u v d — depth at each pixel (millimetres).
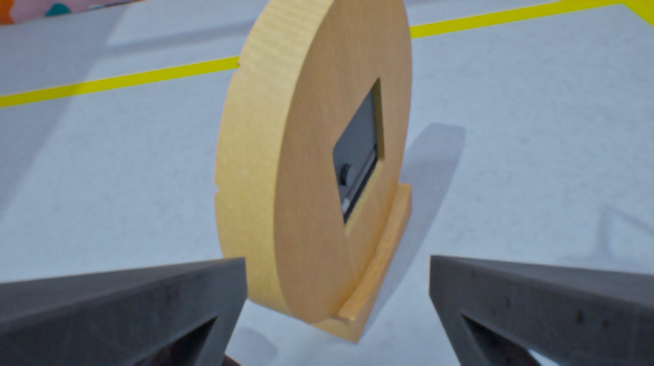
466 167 342
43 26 702
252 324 275
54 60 603
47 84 555
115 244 342
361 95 201
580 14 474
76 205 382
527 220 298
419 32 501
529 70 418
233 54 534
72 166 423
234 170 152
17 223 377
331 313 228
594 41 435
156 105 478
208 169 388
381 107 232
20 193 406
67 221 369
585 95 380
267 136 146
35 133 476
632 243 274
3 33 708
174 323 64
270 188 147
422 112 398
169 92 494
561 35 451
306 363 253
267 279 167
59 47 632
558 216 297
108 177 403
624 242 275
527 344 57
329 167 184
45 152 447
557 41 445
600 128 349
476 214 308
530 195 313
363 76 198
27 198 399
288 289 173
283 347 262
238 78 153
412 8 546
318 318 212
